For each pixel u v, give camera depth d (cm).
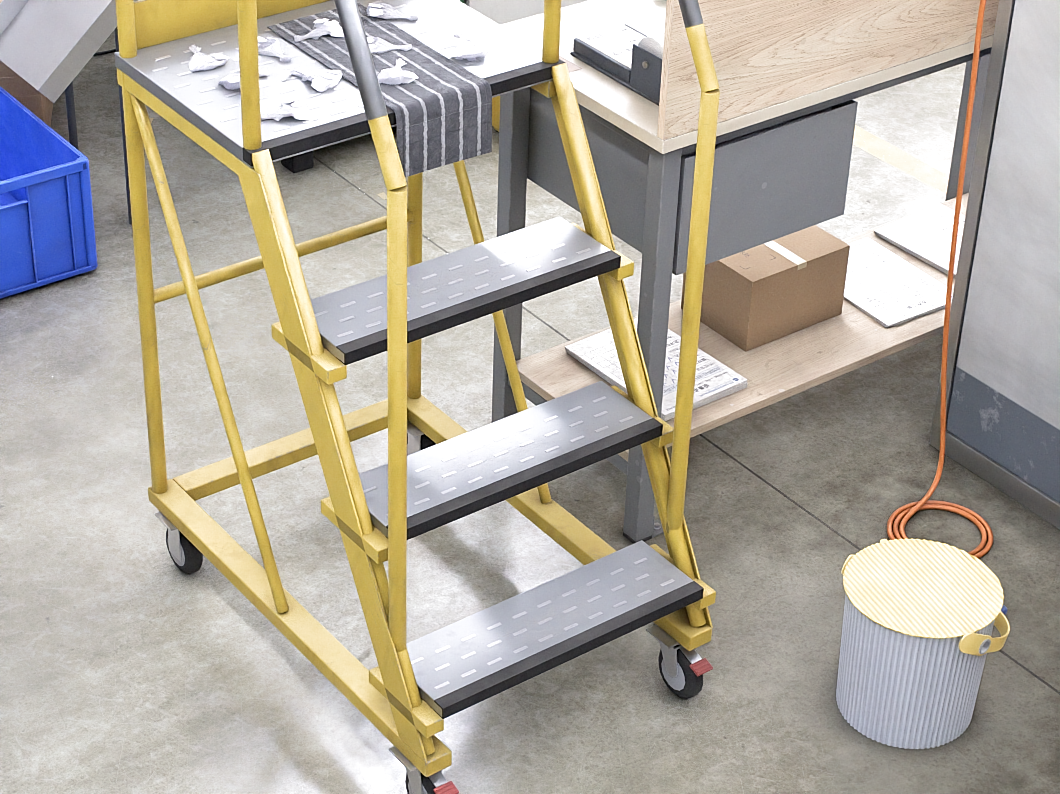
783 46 370.6
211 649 385.4
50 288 485.0
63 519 415.3
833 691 381.5
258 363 462.5
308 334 329.1
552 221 362.4
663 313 388.2
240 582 377.6
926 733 368.0
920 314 451.7
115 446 435.7
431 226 513.8
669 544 372.9
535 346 471.7
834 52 379.1
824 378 433.2
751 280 430.1
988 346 423.6
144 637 387.5
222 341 469.2
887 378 465.7
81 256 487.6
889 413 454.6
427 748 341.5
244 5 313.0
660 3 410.4
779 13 366.2
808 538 418.0
